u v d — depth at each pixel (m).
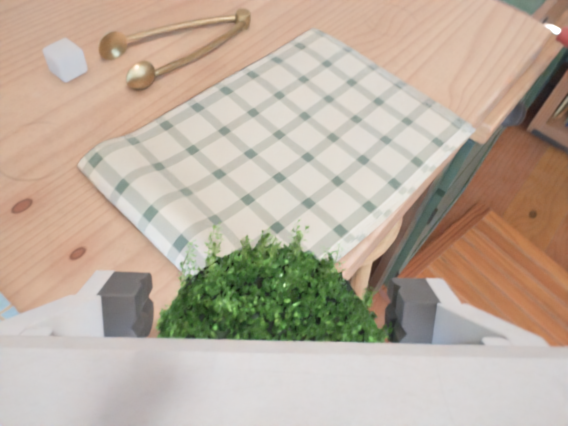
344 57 0.520
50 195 0.392
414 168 0.437
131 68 0.448
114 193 0.385
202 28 0.538
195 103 0.462
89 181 0.404
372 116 0.475
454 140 0.464
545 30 0.604
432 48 0.559
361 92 0.492
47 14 0.526
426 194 0.872
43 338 0.086
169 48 0.513
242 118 0.455
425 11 0.602
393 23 0.580
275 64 0.506
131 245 0.373
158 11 0.548
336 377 0.077
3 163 0.406
